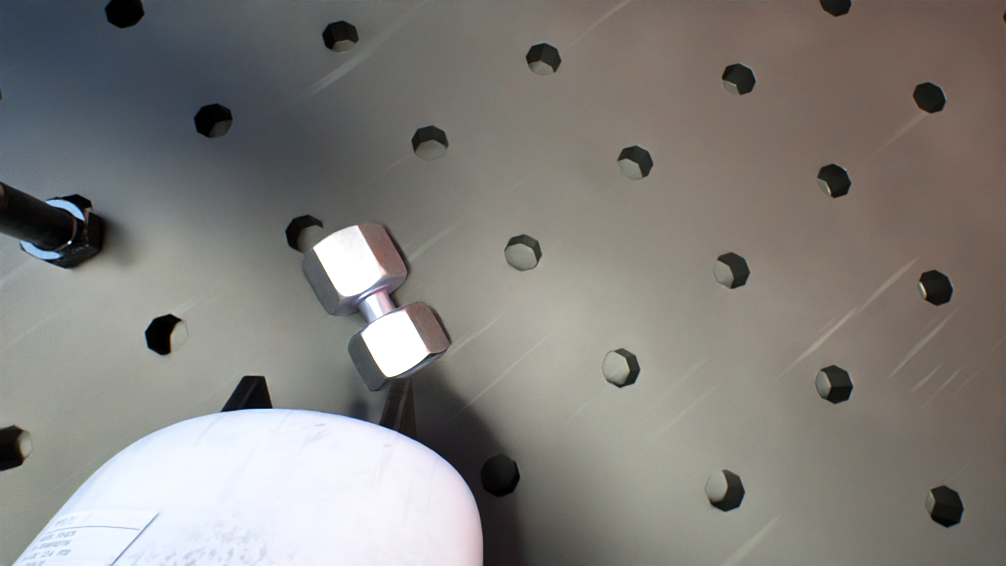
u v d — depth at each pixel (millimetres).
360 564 82
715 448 193
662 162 211
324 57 208
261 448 94
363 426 104
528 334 195
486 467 198
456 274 197
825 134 218
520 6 218
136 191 194
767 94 219
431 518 94
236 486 87
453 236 200
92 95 199
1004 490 198
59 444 178
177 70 203
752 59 222
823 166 215
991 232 215
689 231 207
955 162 220
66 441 178
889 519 193
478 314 195
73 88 199
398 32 212
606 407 193
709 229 207
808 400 198
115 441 179
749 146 215
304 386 187
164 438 100
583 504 186
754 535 189
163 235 192
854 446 197
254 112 203
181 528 81
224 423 101
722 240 207
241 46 207
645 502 188
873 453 197
